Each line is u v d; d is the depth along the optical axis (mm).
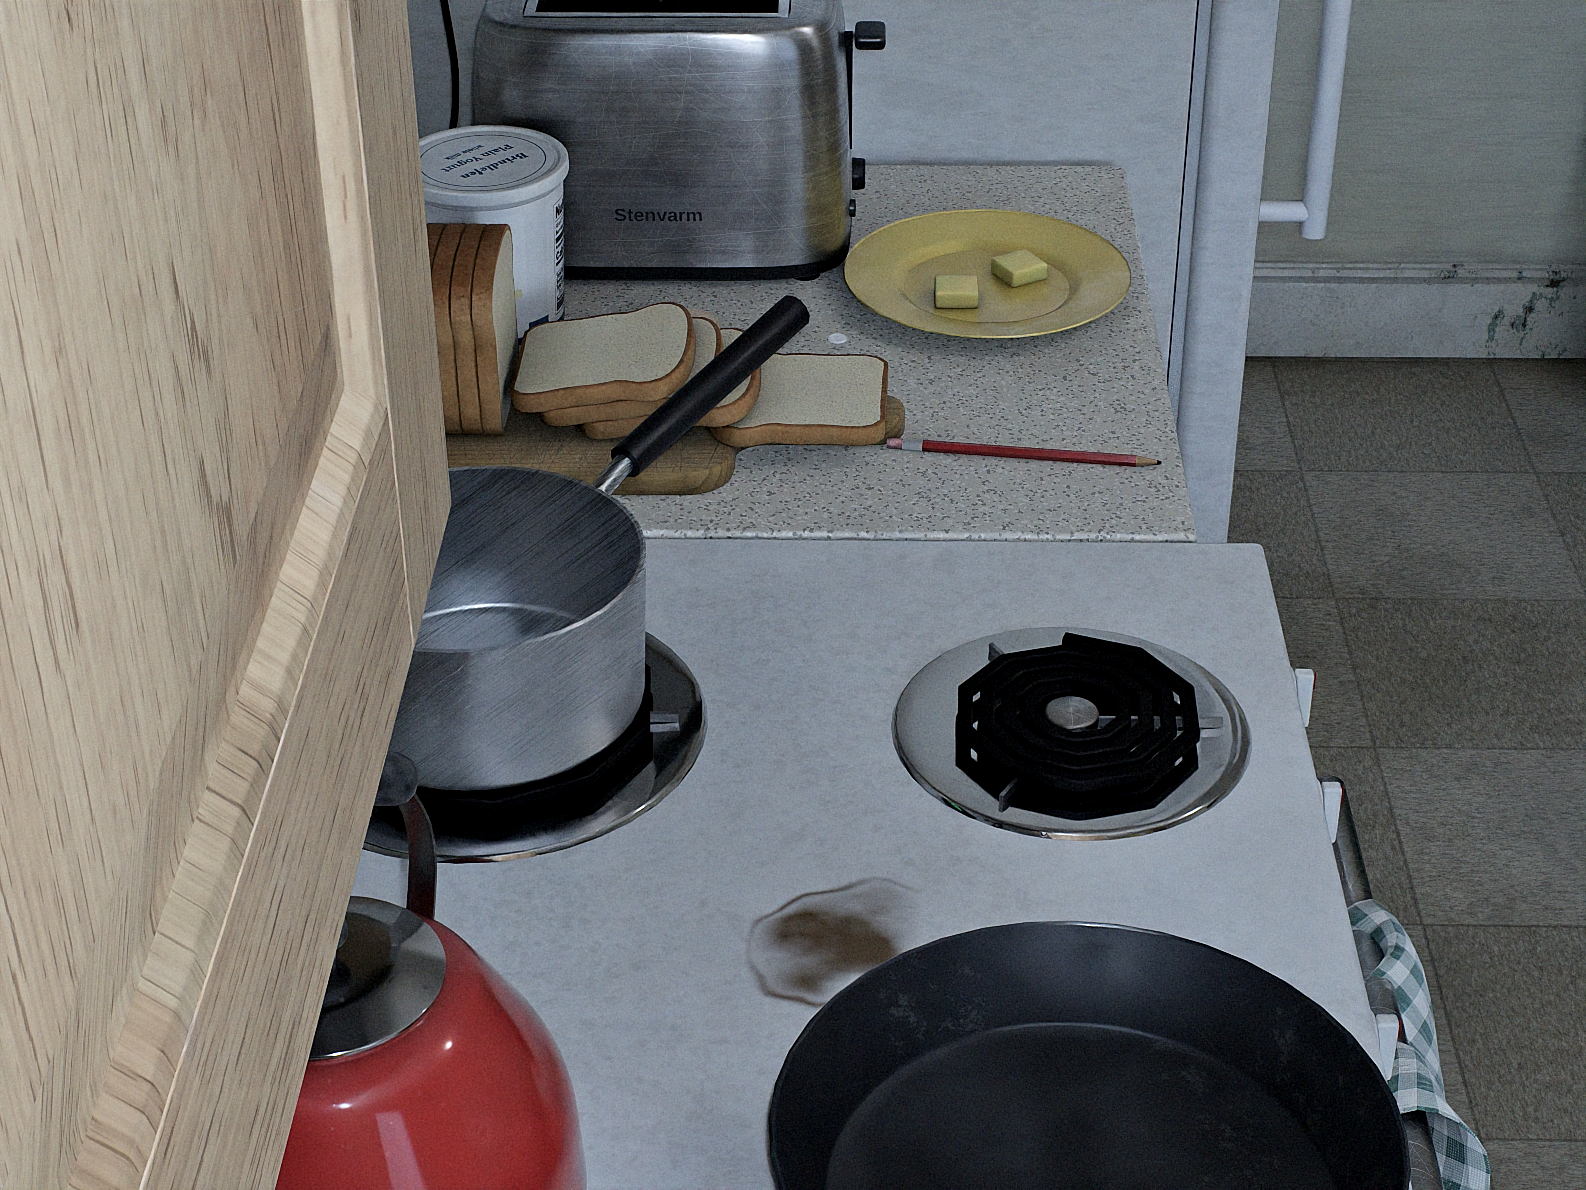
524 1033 1092
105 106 384
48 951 360
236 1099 466
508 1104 1063
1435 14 3478
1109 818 1374
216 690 473
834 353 1813
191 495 435
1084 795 1392
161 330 416
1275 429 3567
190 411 434
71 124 367
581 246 1882
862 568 1583
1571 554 3297
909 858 1352
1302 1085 1161
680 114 1827
